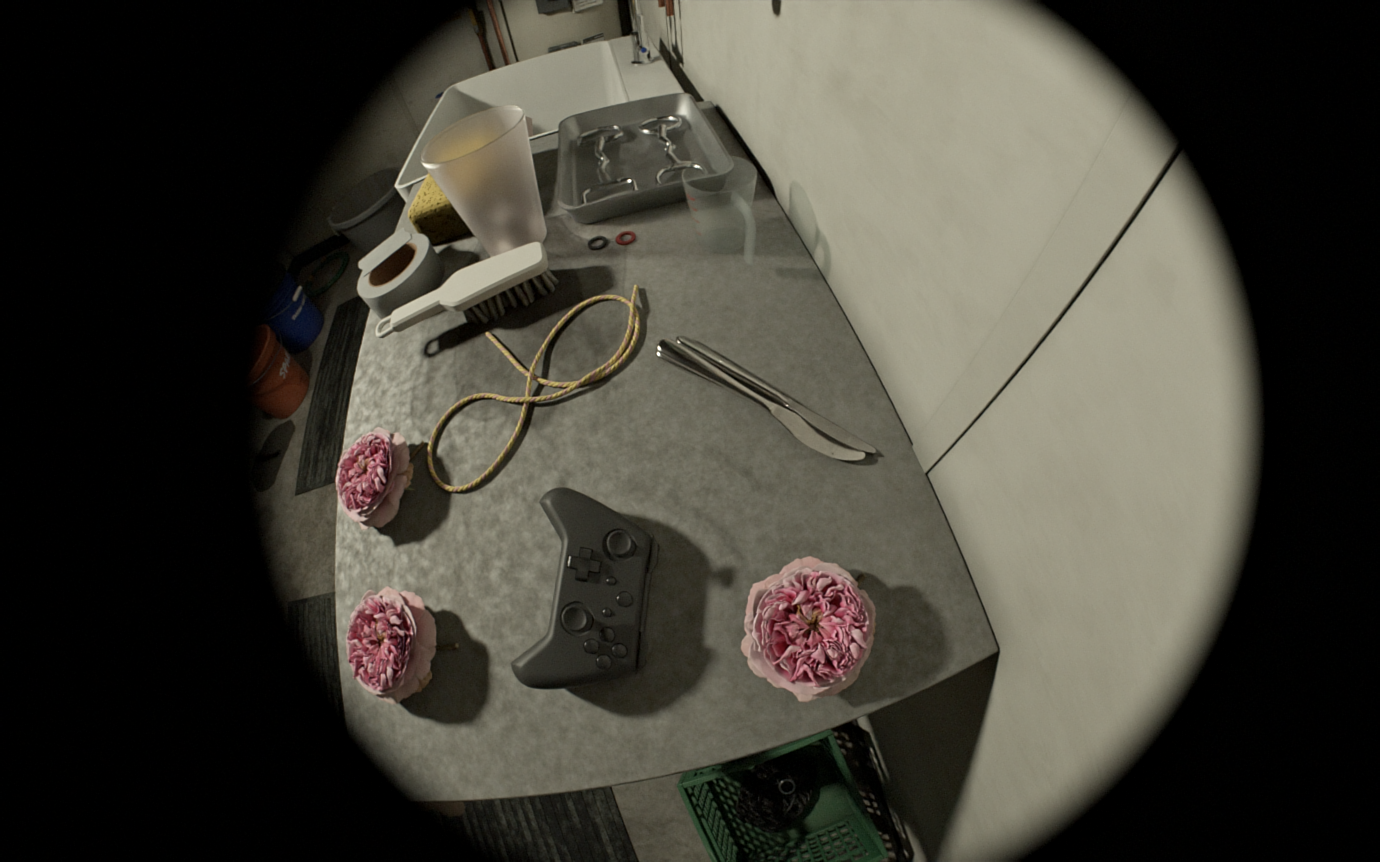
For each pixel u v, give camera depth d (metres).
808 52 0.328
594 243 0.503
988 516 0.298
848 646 0.277
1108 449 0.179
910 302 0.329
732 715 0.287
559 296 0.463
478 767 0.252
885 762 0.752
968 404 0.288
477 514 0.350
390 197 1.543
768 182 0.556
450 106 0.876
